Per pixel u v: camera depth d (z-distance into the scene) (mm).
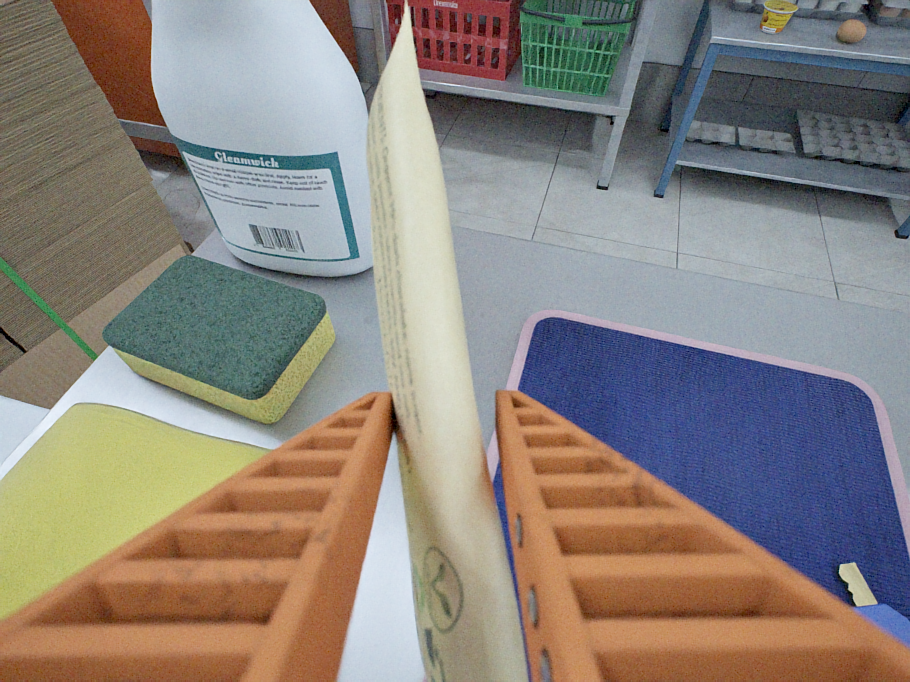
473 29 1383
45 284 979
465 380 86
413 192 94
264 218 274
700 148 1481
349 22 1789
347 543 60
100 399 258
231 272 268
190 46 214
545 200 1544
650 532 56
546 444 82
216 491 64
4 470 234
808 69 1547
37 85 842
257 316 249
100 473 211
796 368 262
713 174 1620
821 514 216
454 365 85
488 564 78
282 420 249
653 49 1628
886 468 228
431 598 84
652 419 245
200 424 248
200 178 267
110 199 1025
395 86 101
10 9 774
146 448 223
